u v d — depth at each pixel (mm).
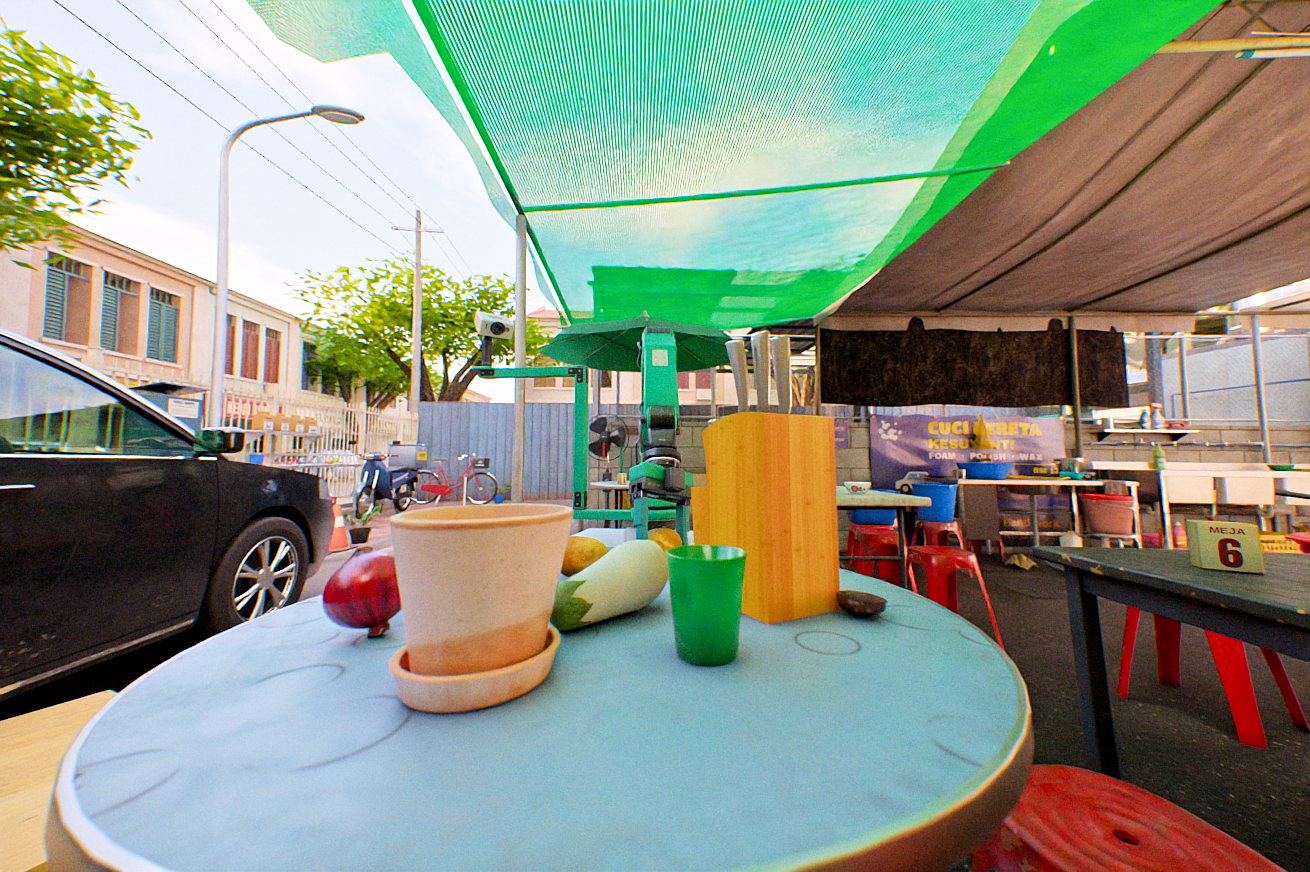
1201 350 6460
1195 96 2865
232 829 265
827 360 5073
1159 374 5528
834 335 5099
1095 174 3243
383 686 407
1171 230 3746
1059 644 2630
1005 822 700
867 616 560
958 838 271
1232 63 2736
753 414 568
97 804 293
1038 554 1064
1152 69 2718
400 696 373
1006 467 4452
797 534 566
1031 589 3692
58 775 322
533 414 11100
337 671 440
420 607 364
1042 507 5147
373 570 506
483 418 11014
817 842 243
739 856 234
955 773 297
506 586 367
